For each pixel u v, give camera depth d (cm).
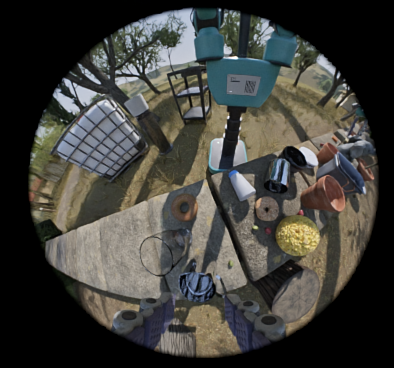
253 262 19.6
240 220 25.8
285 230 16.9
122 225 29.5
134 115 70.5
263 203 24.0
